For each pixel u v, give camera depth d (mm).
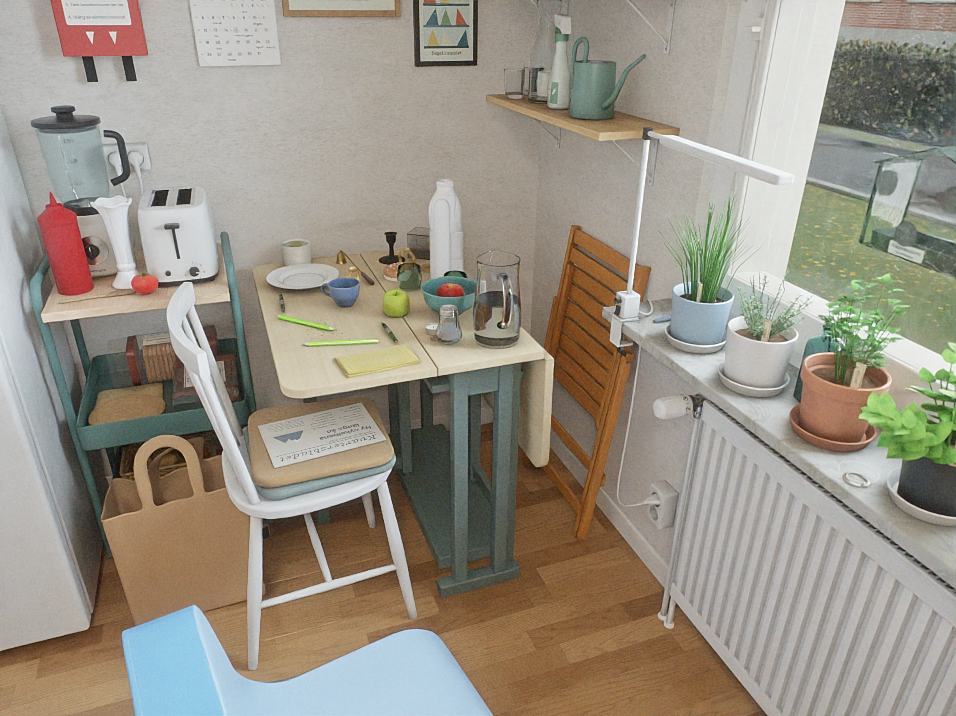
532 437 1806
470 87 2155
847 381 1161
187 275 1745
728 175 1514
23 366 1575
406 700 1355
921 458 984
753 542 1442
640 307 1697
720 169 1535
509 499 1905
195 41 1854
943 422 950
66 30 1712
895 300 1105
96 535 1991
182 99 1901
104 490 2182
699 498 1588
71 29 1715
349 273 1920
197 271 1738
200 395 1465
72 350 2083
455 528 1840
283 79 1966
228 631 1826
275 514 1571
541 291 2475
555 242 2312
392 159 2168
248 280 2175
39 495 1575
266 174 2059
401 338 1678
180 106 1907
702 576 1619
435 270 1946
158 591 1801
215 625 1843
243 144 2002
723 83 1490
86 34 1729
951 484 972
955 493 978
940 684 1076
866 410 1000
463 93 2156
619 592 1961
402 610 1895
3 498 1549
